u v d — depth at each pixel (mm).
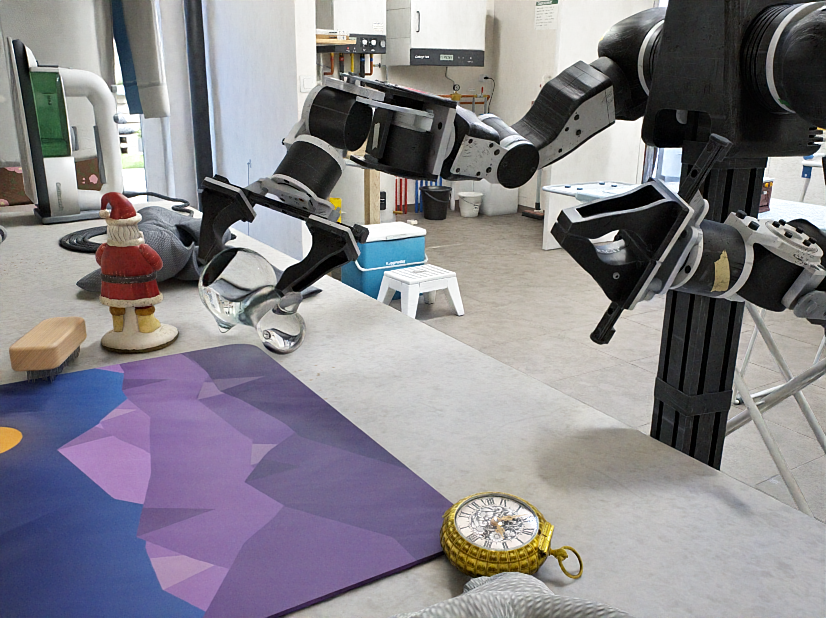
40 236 1153
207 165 5062
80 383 606
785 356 3307
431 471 485
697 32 755
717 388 873
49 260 1008
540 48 6176
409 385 619
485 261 4925
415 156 801
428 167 833
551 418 562
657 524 431
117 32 1651
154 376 621
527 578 320
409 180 6585
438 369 653
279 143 4161
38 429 527
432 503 443
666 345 893
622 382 3002
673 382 887
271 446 508
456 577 383
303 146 725
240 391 594
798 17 676
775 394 1784
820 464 2382
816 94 644
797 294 568
